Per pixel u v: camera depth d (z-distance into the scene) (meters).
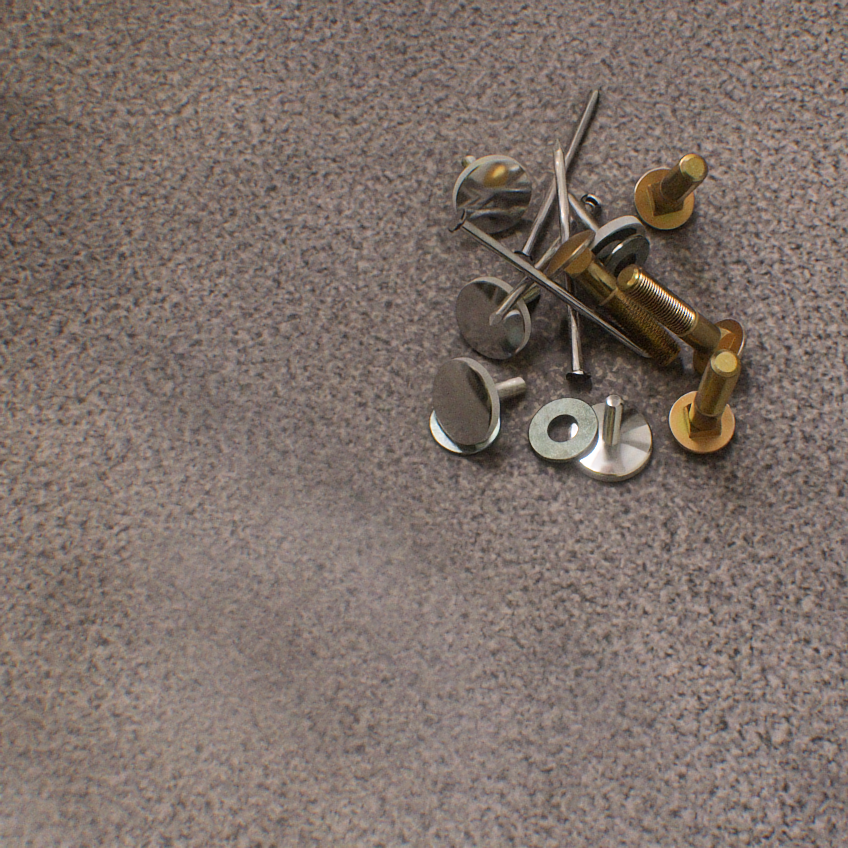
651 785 0.661
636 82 0.804
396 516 0.708
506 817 0.655
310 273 0.757
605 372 0.738
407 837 0.651
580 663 0.682
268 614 0.689
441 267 0.759
